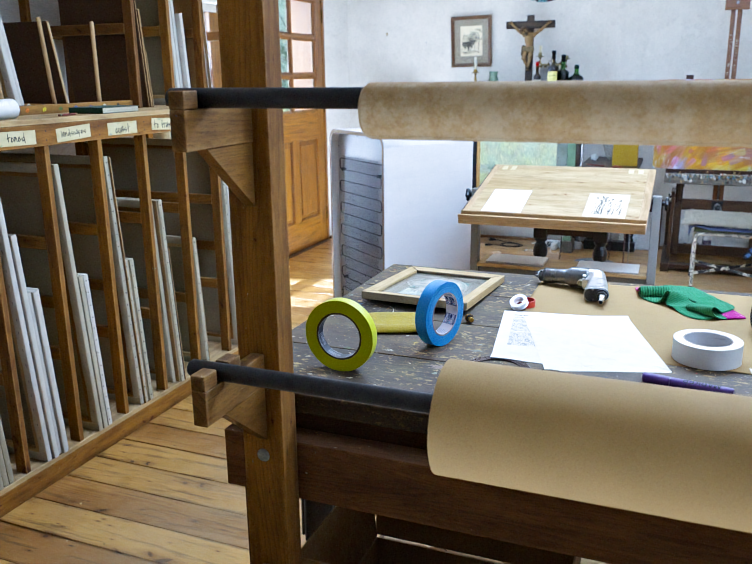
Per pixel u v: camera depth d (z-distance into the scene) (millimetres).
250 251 1099
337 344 1428
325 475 1204
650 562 1038
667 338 1440
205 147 949
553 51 5685
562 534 1077
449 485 1125
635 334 1461
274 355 1128
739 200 5808
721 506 758
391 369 1304
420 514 1156
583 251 6044
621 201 3065
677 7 5643
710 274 5320
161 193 3593
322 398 1195
